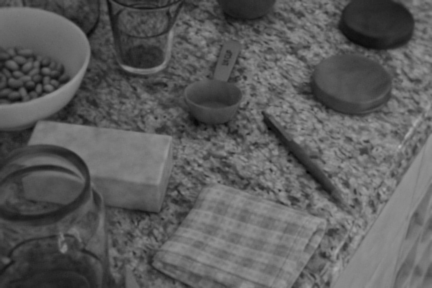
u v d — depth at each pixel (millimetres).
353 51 981
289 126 889
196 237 768
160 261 748
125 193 789
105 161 793
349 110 903
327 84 916
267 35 996
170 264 746
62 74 896
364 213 815
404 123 899
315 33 1002
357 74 929
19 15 908
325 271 765
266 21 1015
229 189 801
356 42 988
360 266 932
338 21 1020
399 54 980
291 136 879
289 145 860
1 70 904
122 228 786
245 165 848
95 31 991
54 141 809
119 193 790
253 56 968
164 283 745
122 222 791
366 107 902
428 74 956
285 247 753
